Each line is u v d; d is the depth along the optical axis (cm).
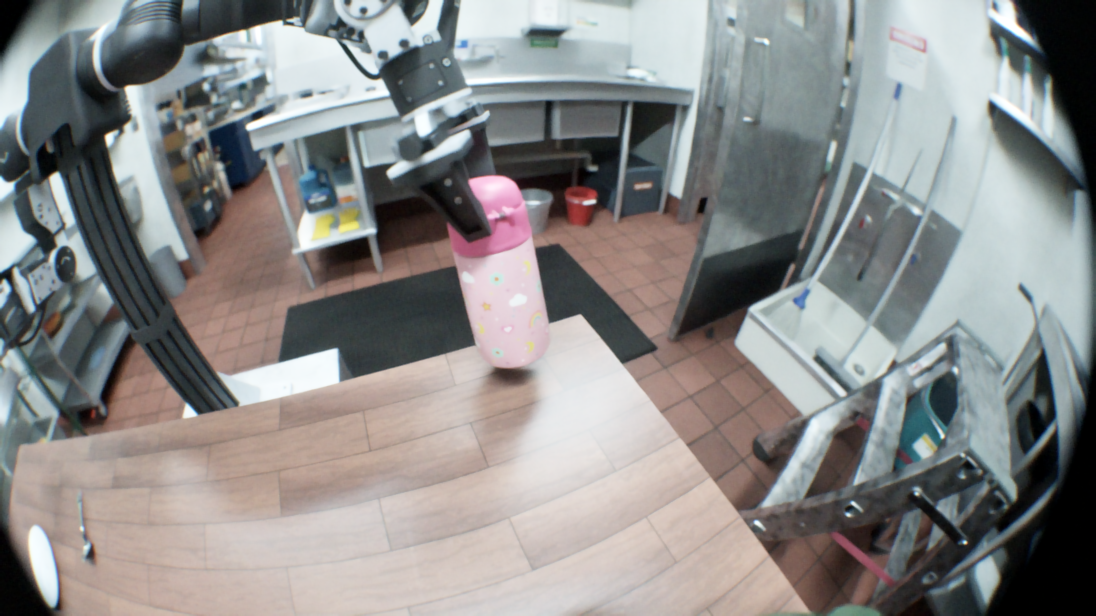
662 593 19.7
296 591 18.1
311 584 19.1
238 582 16.9
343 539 23.1
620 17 202.5
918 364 44.8
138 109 106.0
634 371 129.6
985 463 12.2
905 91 67.1
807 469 62.7
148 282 31.0
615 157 236.7
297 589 18.3
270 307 158.8
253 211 268.8
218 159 293.5
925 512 21.0
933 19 34.3
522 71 202.0
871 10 61.7
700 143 195.2
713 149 208.4
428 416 34.3
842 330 128.8
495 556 23.3
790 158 105.1
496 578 21.7
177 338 36.5
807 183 120.0
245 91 377.6
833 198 122.7
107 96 15.2
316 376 67.9
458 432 32.9
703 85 173.1
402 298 163.5
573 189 223.5
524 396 36.5
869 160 98.0
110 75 13.0
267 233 228.6
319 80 157.5
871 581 45.5
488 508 26.7
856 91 90.1
